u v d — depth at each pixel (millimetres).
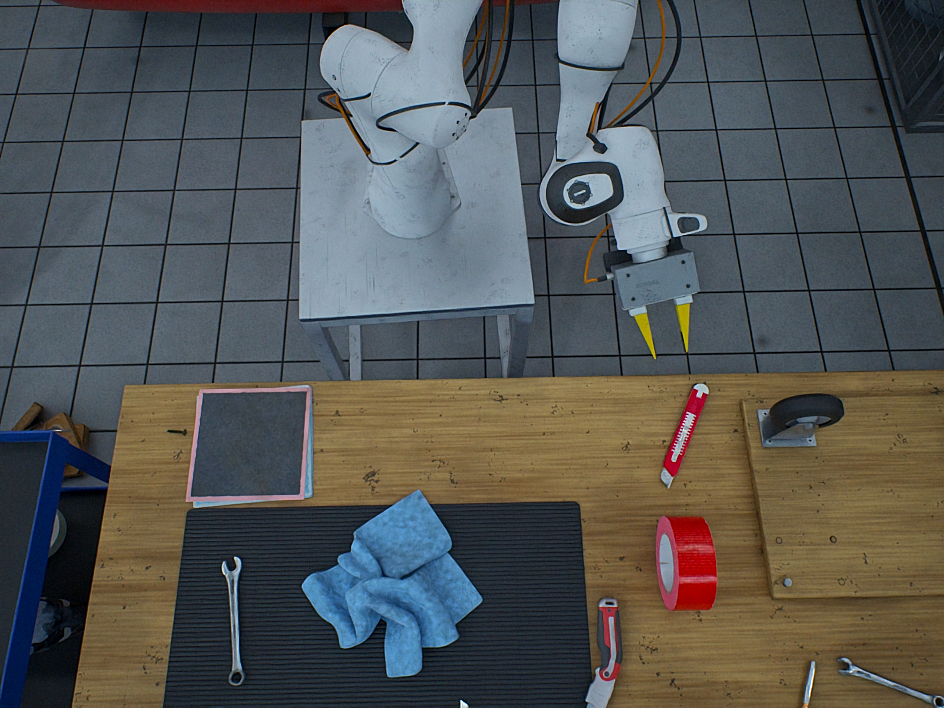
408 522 1159
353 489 1186
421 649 1072
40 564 1181
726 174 2476
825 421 1129
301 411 1228
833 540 1136
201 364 2233
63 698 1441
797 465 1179
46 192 2463
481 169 1514
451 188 1486
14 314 2296
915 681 1079
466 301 1404
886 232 2392
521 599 1121
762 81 2622
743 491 1182
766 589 1127
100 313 2296
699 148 2516
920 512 1151
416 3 1097
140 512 1174
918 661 1089
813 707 1067
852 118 2559
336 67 1150
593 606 1119
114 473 1197
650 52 2671
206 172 2488
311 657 1092
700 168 2486
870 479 1170
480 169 1514
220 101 2597
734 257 2360
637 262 1156
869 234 2389
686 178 2471
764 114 2567
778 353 2239
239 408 1230
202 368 2228
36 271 2352
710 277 2334
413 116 1117
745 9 2745
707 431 1219
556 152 1175
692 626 1108
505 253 1442
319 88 2619
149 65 2658
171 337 2266
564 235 2392
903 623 1108
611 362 2229
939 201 2434
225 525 1163
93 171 2491
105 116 2576
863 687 1076
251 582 1131
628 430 1220
